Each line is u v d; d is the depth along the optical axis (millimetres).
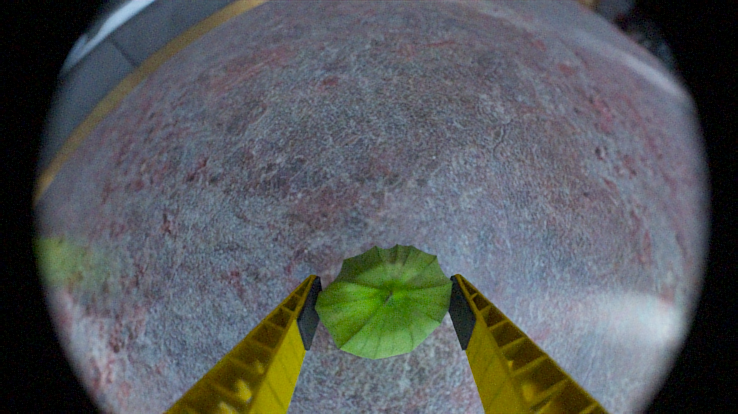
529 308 107
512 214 127
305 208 133
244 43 210
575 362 91
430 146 145
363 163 142
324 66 179
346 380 99
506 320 66
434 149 144
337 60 181
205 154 152
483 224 126
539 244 120
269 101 166
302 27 212
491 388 51
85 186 154
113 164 160
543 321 104
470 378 96
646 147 147
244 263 122
